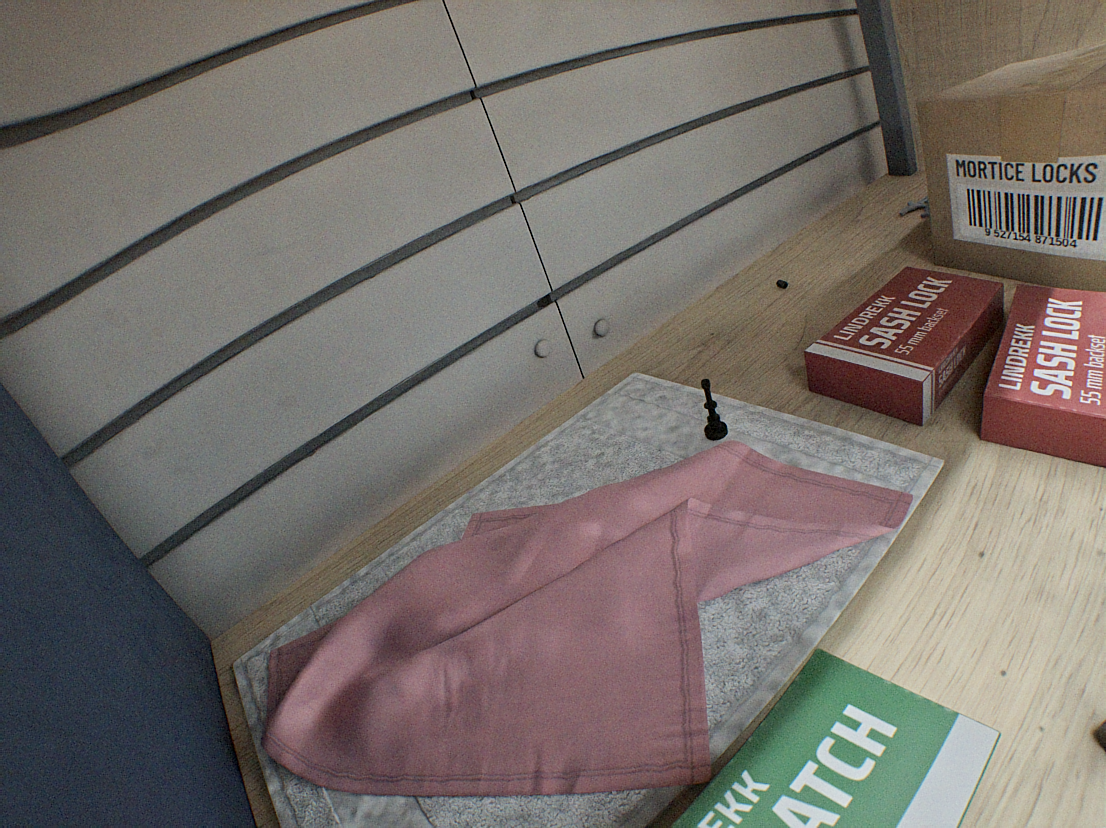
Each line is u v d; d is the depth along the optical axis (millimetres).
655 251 611
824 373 393
